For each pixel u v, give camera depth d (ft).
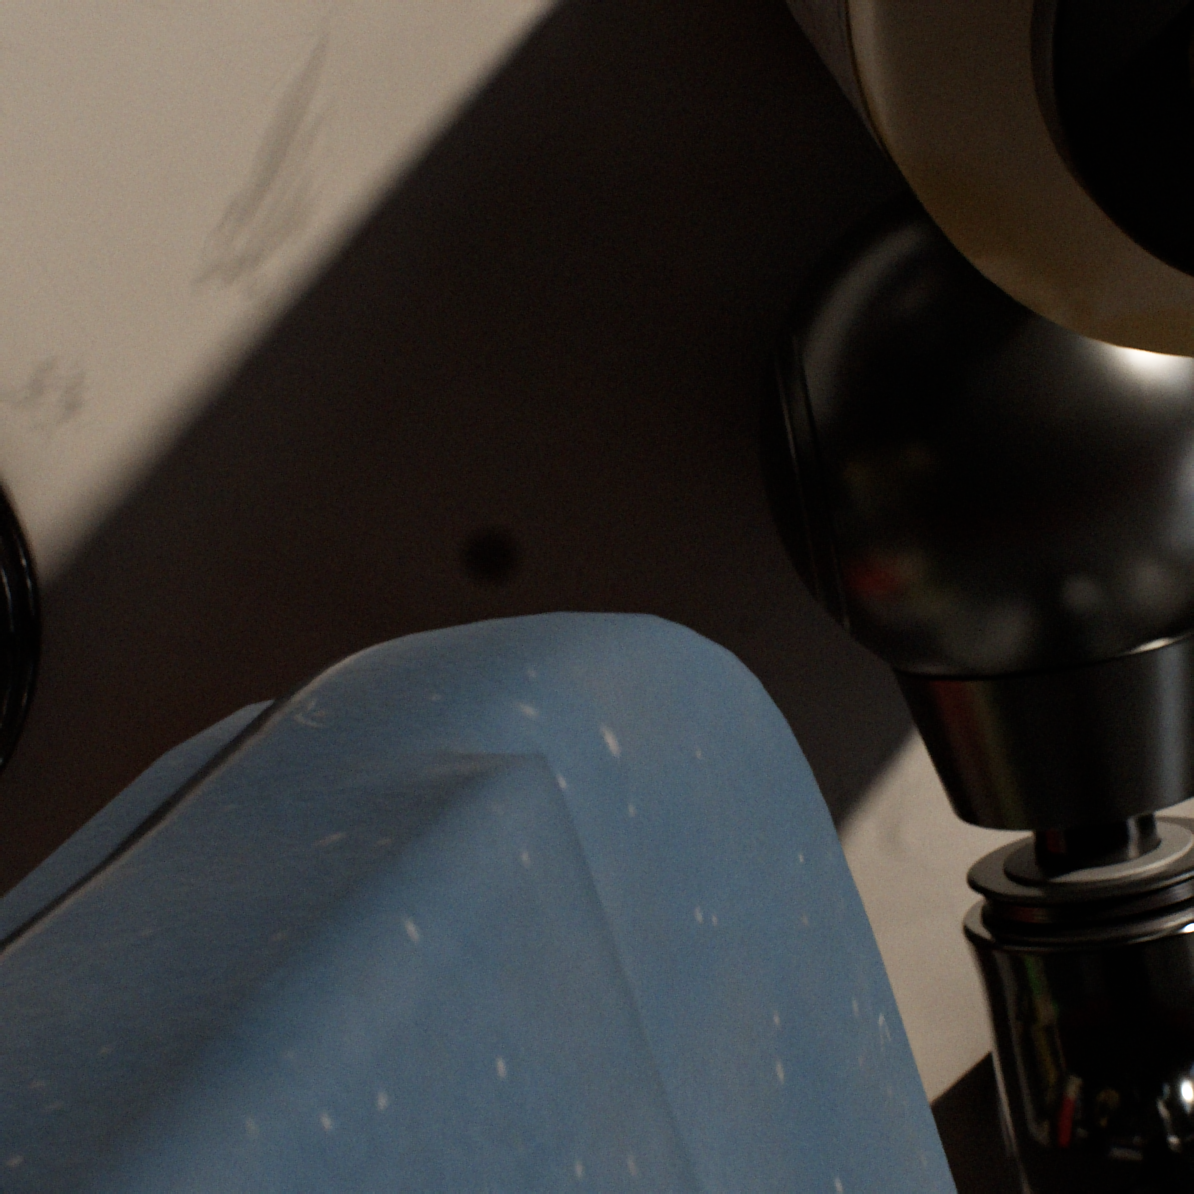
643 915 0.237
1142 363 1.247
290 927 0.190
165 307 1.448
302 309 1.450
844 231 1.445
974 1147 1.581
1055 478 1.242
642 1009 0.233
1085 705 1.303
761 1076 0.252
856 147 1.434
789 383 1.310
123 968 0.190
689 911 0.245
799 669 1.506
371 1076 0.180
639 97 1.426
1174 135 0.819
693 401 1.467
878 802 1.527
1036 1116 1.370
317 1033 0.177
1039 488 1.244
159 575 1.485
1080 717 1.305
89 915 0.202
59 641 1.493
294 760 0.224
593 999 0.213
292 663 1.499
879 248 1.296
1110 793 1.319
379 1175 0.178
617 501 1.480
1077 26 0.816
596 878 0.231
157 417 1.463
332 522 1.479
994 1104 1.524
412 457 1.471
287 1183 0.169
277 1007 0.179
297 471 1.472
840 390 1.279
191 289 1.446
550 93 1.424
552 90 1.424
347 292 1.448
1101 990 1.335
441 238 1.442
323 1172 0.173
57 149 1.426
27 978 0.193
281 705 0.241
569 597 1.493
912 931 1.547
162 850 0.212
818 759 1.520
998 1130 1.497
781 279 1.451
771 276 1.451
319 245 1.441
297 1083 0.173
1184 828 1.394
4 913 0.219
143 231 1.438
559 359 1.459
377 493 1.476
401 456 1.471
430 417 1.466
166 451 1.468
